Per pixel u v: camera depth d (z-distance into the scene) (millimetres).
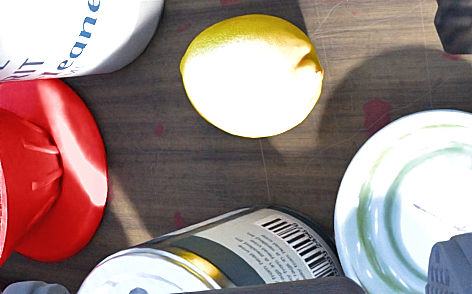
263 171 370
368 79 338
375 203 330
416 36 324
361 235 331
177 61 389
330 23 344
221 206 385
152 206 407
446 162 314
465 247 134
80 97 425
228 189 382
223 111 322
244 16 331
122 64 391
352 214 329
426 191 321
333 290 73
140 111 404
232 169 379
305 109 322
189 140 390
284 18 355
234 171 379
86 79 421
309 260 325
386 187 328
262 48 312
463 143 307
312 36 349
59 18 323
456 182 314
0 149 353
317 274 323
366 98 339
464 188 312
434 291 144
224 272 283
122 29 362
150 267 285
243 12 366
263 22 321
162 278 283
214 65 319
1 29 297
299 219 351
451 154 312
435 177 318
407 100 330
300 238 335
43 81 425
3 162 351
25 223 382
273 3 357
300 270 316
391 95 333
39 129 422
